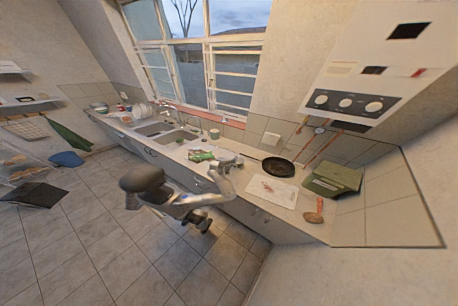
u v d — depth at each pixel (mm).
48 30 1354
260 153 1120
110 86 1956
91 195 1617
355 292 368
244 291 981
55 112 1708
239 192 786
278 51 622
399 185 464
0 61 1186
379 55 389
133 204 638
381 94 441
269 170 945
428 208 349
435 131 498
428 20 316
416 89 395
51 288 968
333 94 508
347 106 510
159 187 503
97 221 1366
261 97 826
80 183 1764
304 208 711
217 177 550
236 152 1112
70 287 975
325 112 568
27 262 1085
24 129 1558
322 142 801
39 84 1499
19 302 910
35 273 1033
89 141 2132
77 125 1939
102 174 1907
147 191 487
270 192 780
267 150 1111
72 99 1748
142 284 997
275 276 806
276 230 883
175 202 512
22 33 1266
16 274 1024
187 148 1154
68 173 1908
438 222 314
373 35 371
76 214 1420
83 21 1293
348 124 561
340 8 450
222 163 585
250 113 945
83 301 921
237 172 925
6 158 1607
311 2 474
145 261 1109
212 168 566
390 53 376
